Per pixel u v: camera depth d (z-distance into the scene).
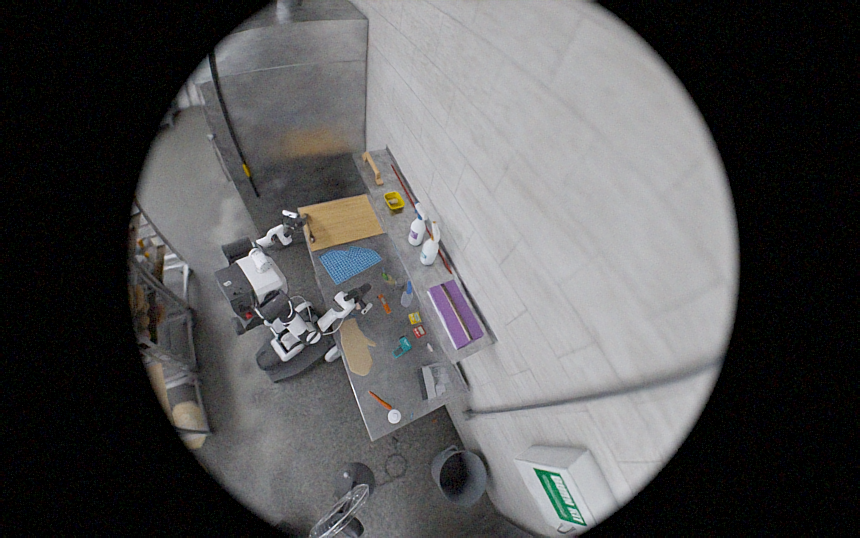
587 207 0.674
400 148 1.662
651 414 0.635
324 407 2.230
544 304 0.922
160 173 3.096
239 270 1.278
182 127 3.623
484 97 0.883
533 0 0.589
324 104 1.869
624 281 0.635
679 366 0.545
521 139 0.802
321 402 2.245
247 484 1.775
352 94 1.903
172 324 2.255
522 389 1.197
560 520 0.932
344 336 1.722
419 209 1.305
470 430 2.020
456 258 1.413
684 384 0.537
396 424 1.526
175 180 3.091
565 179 0.708
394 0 1.180
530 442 1.255
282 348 2.179
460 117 1.036
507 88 0.783
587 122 0.600
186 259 2.613
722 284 0.428
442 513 1.972
